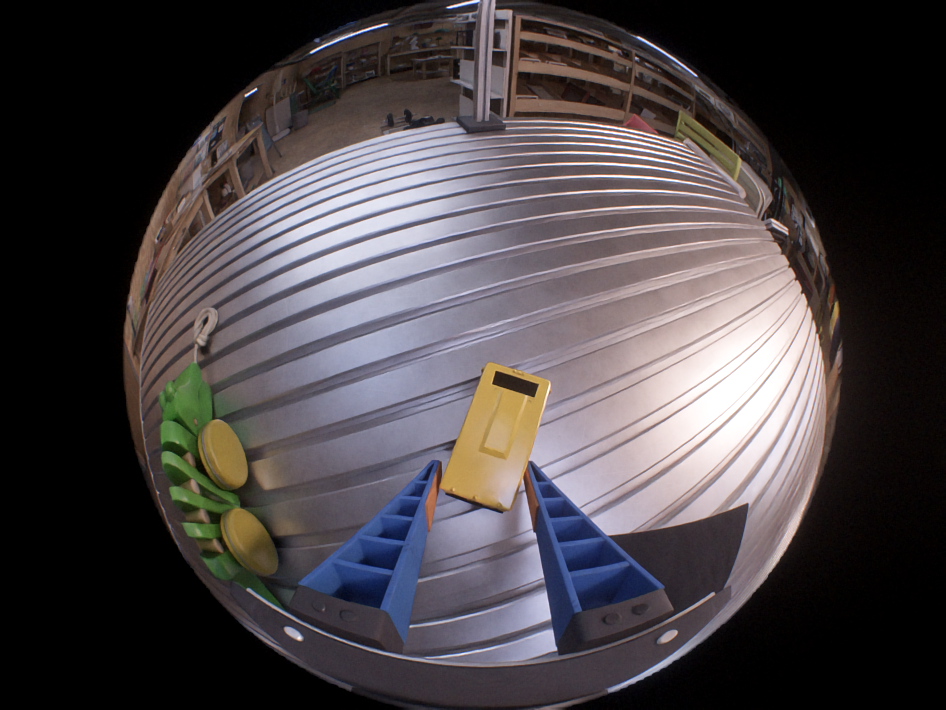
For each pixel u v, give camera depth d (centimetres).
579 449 18.5
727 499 17.2
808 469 13.7
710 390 20.3
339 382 21.1
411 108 258.9
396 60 427.2
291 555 14.2
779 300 26.5
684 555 14.5
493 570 15.1
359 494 16.8
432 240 26.3
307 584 5.5
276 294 23.5
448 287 23.7
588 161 34.8
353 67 387.2
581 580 6.9
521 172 31.9
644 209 31.0
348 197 29.6
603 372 20.9
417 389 20.0
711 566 13.3
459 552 15.6
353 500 16.6
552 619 6.8
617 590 7.1
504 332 23.4
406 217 27.6
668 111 178.4
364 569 6.9
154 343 20.8
